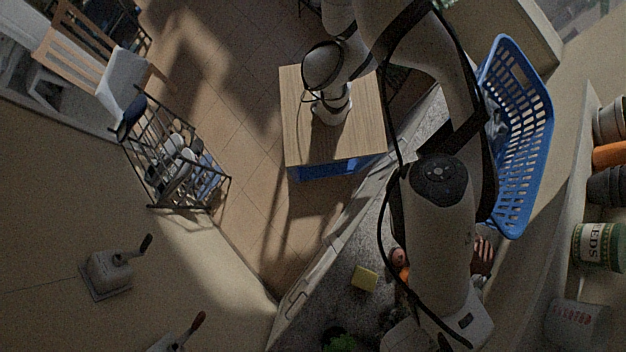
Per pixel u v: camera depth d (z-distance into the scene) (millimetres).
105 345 360
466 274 223
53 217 413
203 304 845
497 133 796
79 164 644
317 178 1576
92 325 360
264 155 1723
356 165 1497
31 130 454
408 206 234
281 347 755
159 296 656
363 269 768
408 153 861
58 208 447
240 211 1663
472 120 265
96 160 769
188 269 930
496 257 728
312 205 1678
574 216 355
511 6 895
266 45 1850
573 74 676
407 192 235
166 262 822
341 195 1691
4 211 263
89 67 1197
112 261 493
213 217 1652
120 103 1254
